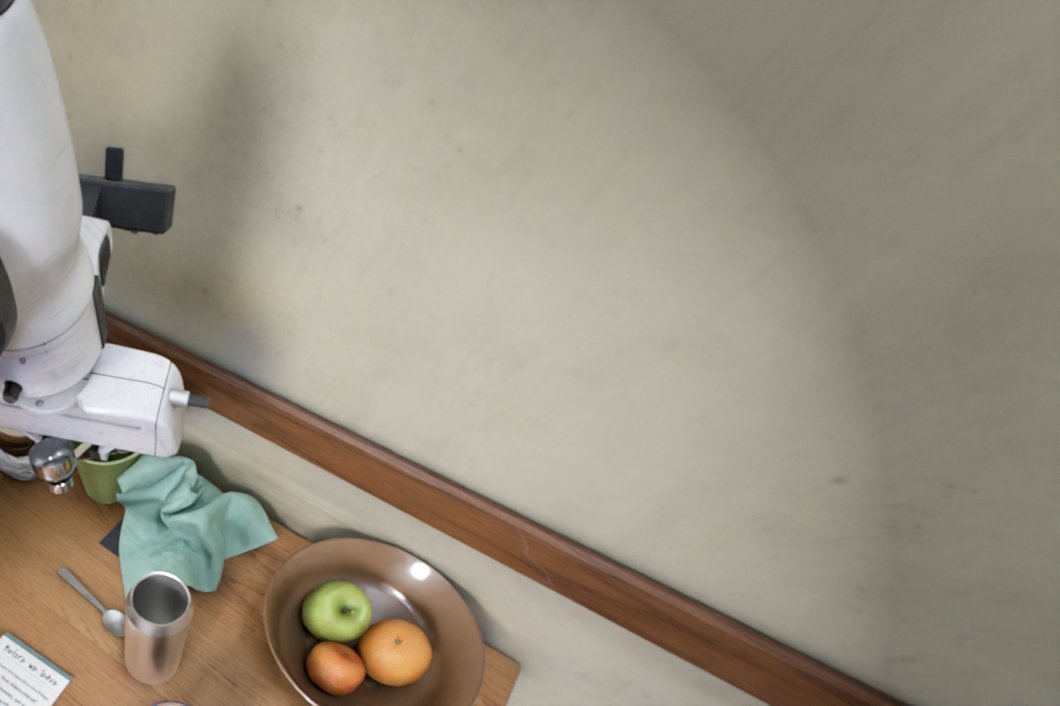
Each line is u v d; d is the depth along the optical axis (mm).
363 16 329
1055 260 240
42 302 253
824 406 318
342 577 641
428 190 368
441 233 380
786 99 255
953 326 269
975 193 241
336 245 431
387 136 362
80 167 536
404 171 369
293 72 371
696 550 417
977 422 285
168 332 614
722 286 310
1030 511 295
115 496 715
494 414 444
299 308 490
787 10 239
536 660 601
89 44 447
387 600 630
